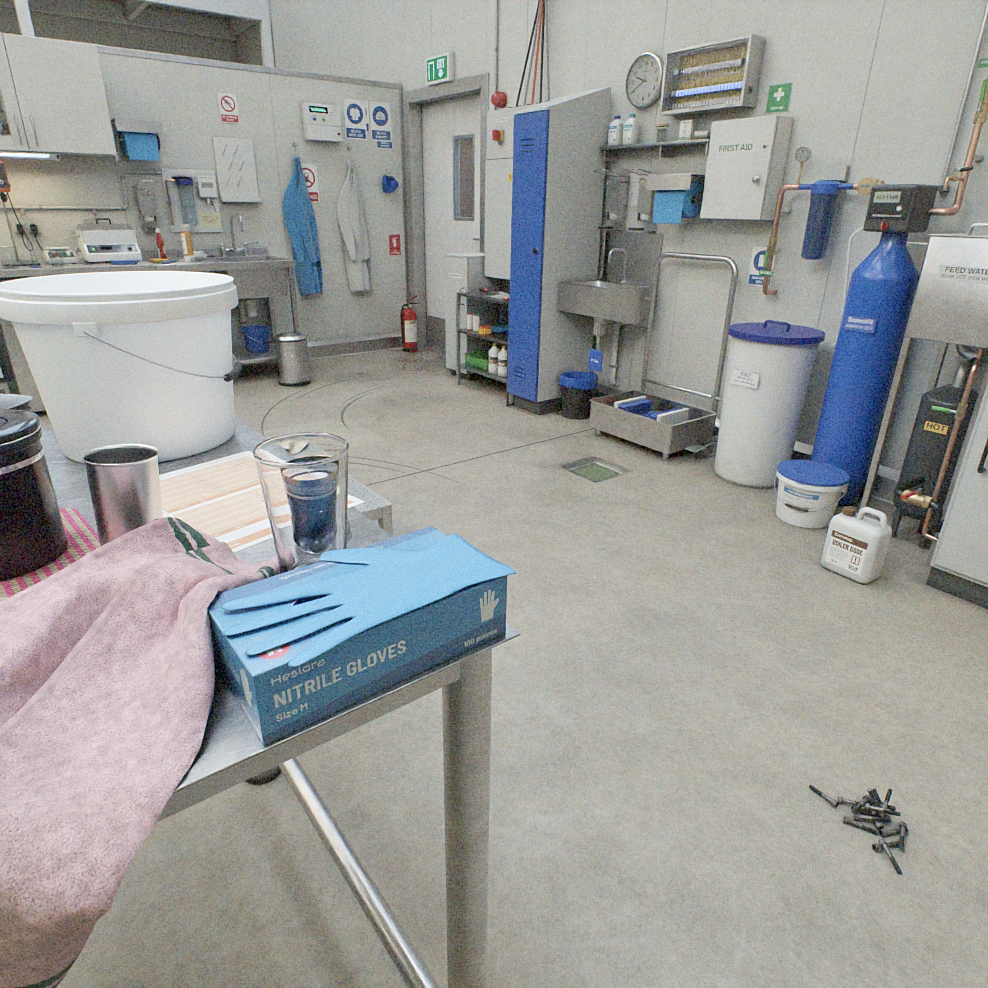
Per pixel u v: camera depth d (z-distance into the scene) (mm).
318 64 6790
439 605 560
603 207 4253
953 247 2320
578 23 4081
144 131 4522
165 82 4692
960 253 2307
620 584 2475
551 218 3971
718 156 3389
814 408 3444
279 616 527
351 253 5793
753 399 3170
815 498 2856
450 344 5343
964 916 1326
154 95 4678
